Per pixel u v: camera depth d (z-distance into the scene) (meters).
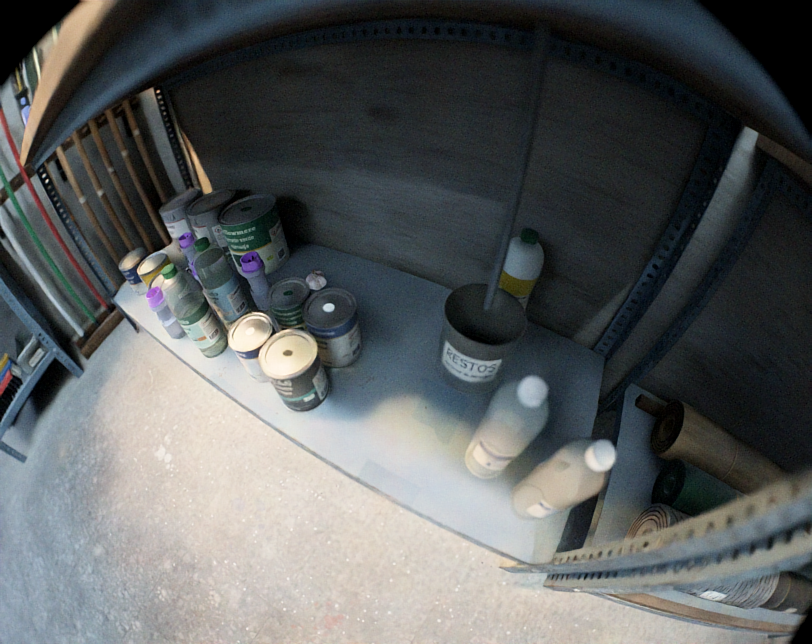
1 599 0.344
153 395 0.904
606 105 0.325
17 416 0.838
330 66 0.487
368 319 0.780
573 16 0.123
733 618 0.289
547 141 0.439
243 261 0.695
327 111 0.591
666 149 0.314
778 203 0.204
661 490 0.514
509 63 0.354
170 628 0.518
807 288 0.229
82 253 0.725
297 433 0.621
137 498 0.711
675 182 0.344
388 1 0.179
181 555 0.637
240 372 0.704
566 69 0.313
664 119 0.277
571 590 0.503
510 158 0.505
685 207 0.353
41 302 0.862
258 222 0.758
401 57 0.423
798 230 0.193
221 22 0.062
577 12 0.107
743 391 0.487
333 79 0.514
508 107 0.425
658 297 0.524
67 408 0.872
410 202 0.707
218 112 0.697
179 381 0.933
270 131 0.699
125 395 0.905
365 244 0.891
